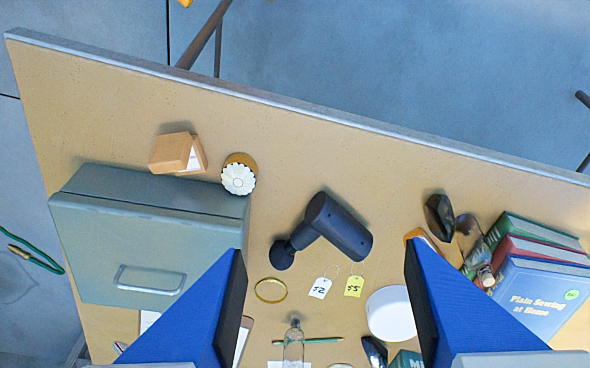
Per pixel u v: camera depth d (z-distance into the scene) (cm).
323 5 105.8
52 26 111.1
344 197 50.8
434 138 47.4
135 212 42.9
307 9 106.5
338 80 118.3
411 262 9.9
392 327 61.6
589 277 46.5
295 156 47.2
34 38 40.5
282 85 119.7
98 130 45.8
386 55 113.4
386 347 71.5
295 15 107.5
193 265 47.3
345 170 48.2
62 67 41.4
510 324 7.7
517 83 117.3
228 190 47.7
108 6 107.5
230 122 44.7
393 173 48.3
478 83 117.6
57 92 43.1
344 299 63.4
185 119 44.6
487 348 7.3
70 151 47.7
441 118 124.9
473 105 121.9
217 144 46.5
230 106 43.5
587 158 108.6
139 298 51.5
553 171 49.0
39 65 41.3
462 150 46.8
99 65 41.1
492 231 52.3
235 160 45.7
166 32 111.4
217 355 8.8
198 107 43.7
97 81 42.2
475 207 51.2
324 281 60.8
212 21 79.3
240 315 10.5
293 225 54.0
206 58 115.4
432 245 53.4
